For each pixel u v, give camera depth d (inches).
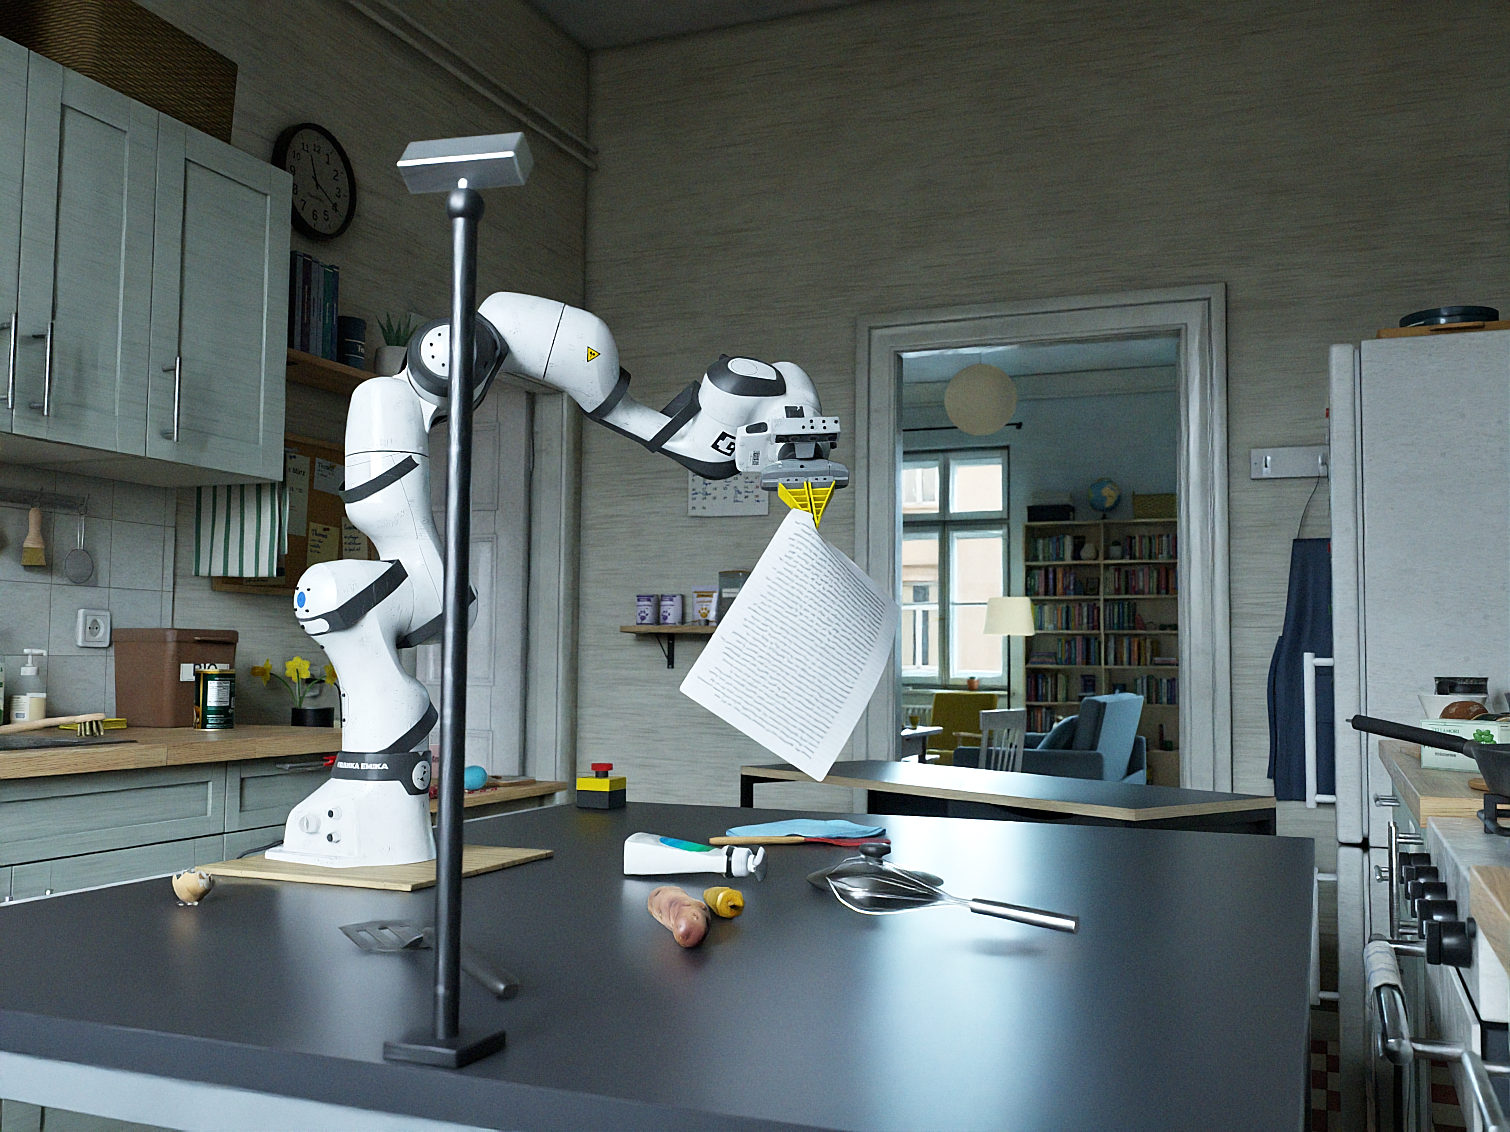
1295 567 158.82
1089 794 119.09
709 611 185.23
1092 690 412.63
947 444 437.77
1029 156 175.41
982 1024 40.86
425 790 70.97
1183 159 168.13
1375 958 57.39
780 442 72.30
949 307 177.17
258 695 136.87
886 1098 33.83
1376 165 159.81
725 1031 39.80
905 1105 33.30
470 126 172.65
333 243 148.31
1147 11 170.91
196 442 112.04
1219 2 167.69
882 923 56.55
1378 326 158.64
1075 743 310.24
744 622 69.58
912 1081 35.22
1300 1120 32.55
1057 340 172.59
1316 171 162.25
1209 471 163.99
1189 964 49.36
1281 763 158.54
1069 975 47.42
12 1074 41.63
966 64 179.35
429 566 71.92
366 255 153.42
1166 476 411.65
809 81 187.64
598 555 195.39
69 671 115.95
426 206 163.88
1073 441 422.76
